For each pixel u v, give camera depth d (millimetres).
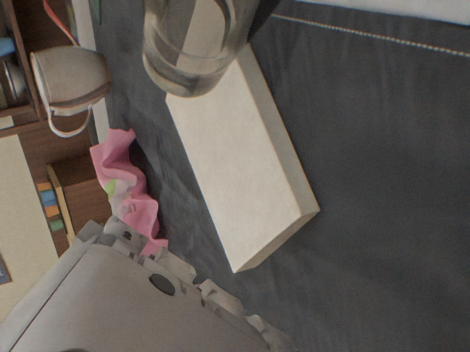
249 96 252
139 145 566
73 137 2642
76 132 610
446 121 158
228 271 410
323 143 225
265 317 364
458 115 153
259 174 266
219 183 318
